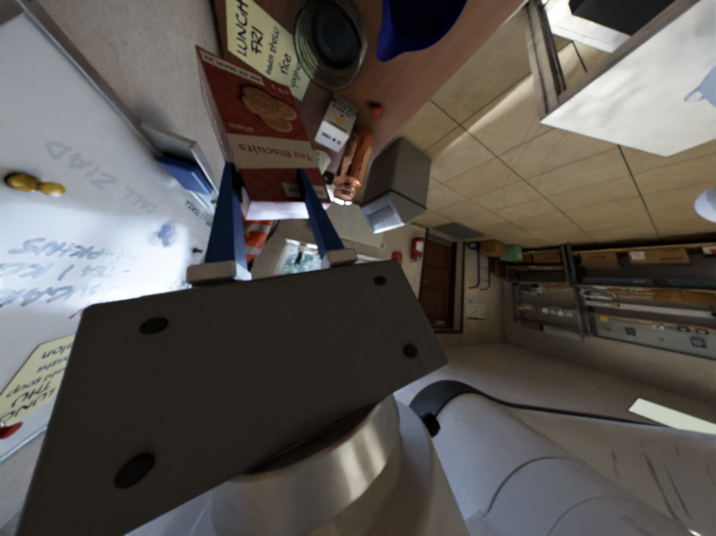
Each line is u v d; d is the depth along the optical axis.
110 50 0.195
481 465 0.092
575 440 0.136
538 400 1.439
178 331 0.056
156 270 0.415
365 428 0.054
